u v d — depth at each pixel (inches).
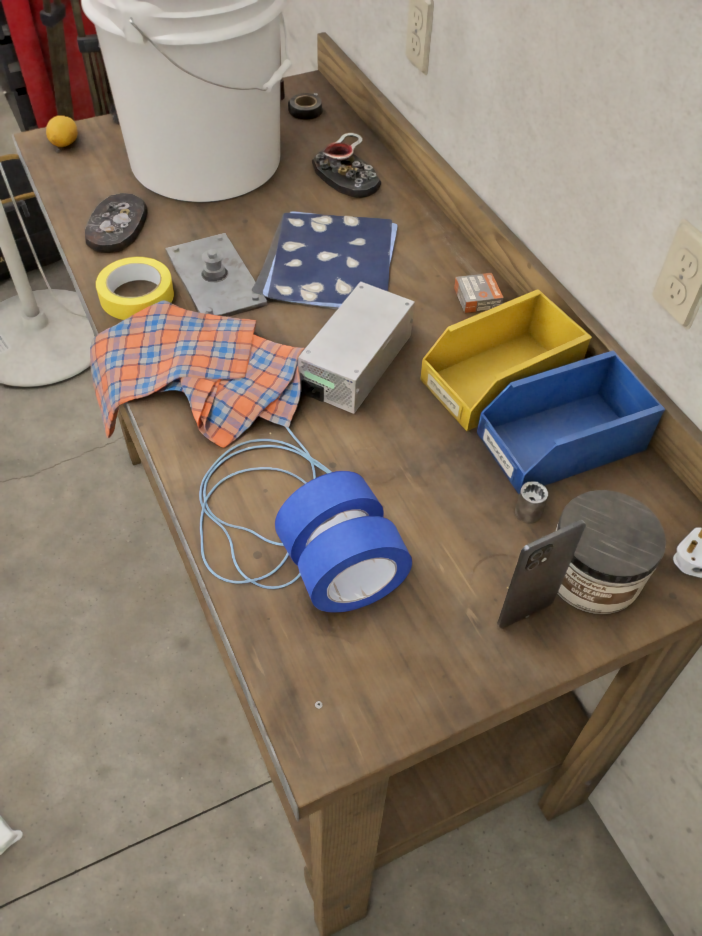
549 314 46.70
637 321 43.28
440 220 55.76
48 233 102.71
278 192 57.35
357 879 52.09
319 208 56.33
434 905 63.08
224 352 46.12
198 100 50.70
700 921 57.93
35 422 91.18
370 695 35.55
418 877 64.21
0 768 68.67
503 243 50.71
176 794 67.61
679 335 40.81
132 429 78.41
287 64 53.53
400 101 58.61
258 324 49.35
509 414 44.29
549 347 47.89
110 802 67.17
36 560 80.63
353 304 46.77
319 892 51.51
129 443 85.13
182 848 65.17
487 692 35.72
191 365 45.17
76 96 105.03
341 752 34.06
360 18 60.05
